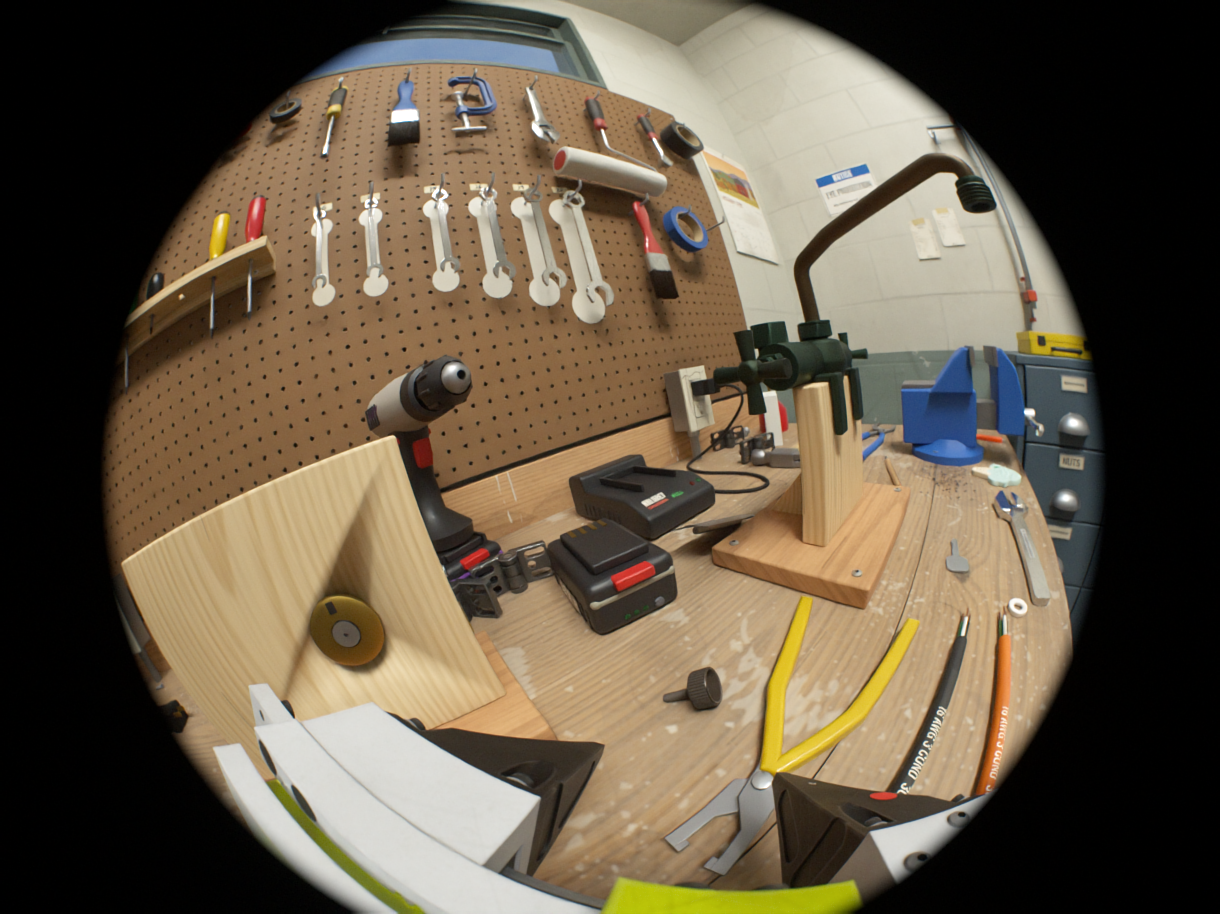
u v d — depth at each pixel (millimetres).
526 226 453
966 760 50
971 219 346
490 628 276
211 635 77
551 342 506
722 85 673
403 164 317
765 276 886
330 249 296
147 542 155
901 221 553
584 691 190
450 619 155
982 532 181
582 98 453
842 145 542
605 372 565
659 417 673
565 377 525
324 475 118
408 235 357
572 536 299
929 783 55
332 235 292
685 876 66
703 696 149
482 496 474
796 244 889
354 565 127
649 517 369
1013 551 137
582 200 463
